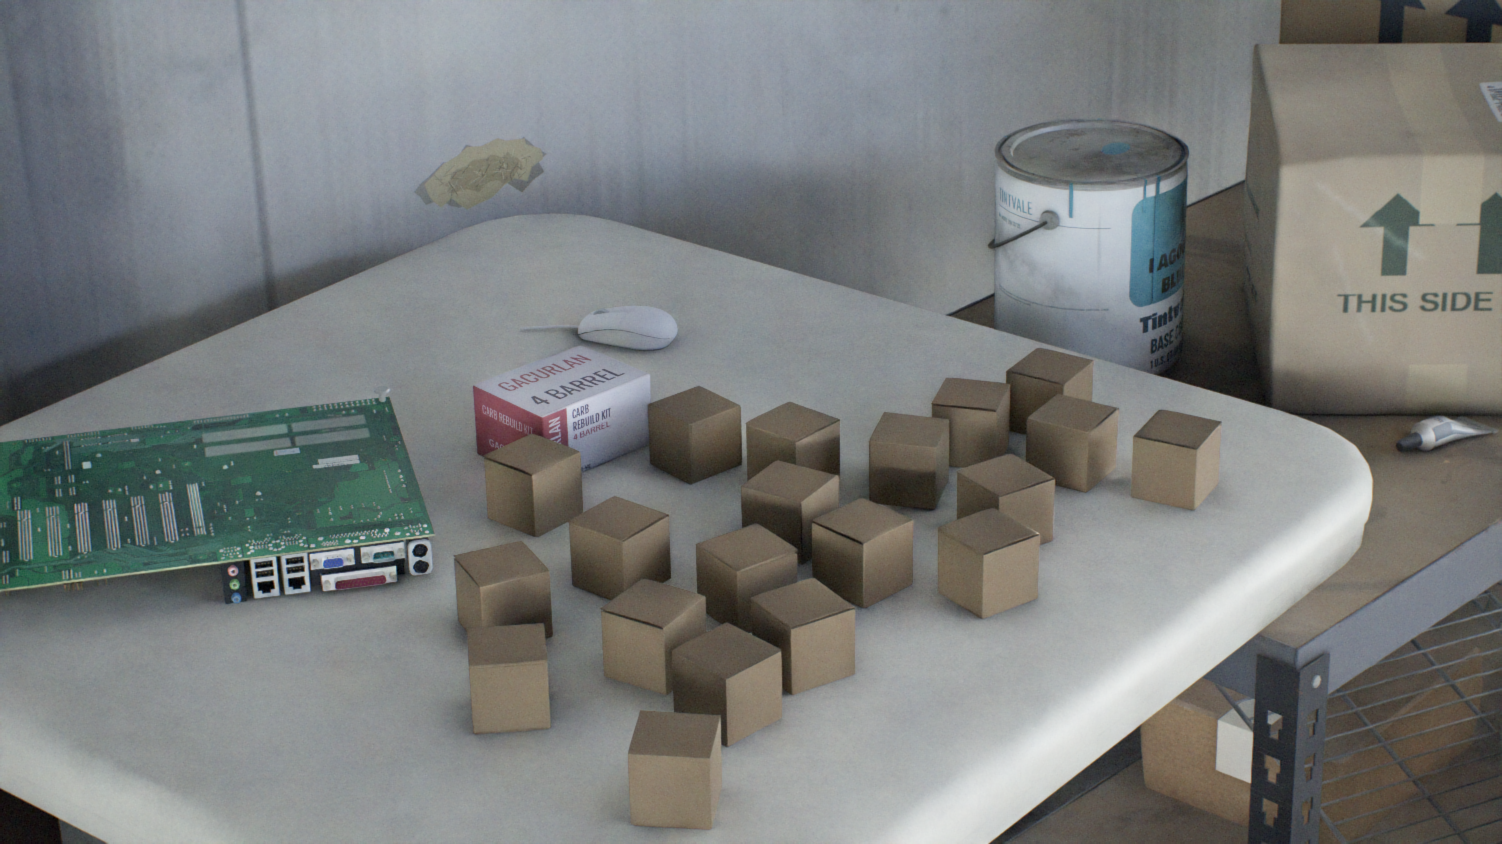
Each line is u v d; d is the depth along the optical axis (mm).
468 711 1935
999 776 1875
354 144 2827
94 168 2703
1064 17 3188
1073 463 2204
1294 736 2146
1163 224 2499
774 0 2998
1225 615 2073
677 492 2222
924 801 1831
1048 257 2504
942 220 3207
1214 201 2943
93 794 1890
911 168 3161
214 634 2035
